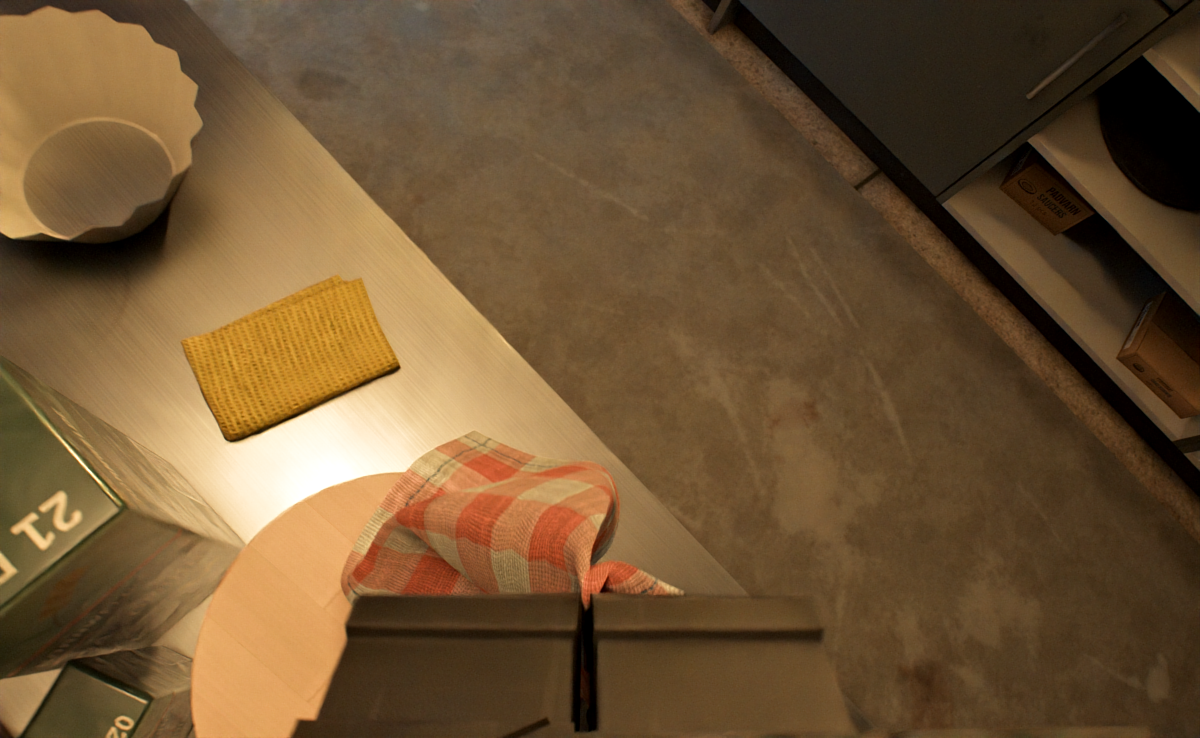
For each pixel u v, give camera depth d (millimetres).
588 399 1429
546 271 1486
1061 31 1252
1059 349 1747
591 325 1475
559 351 1443
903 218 1754
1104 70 1244
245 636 247
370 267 466
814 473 1500
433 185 1480
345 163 1448
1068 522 1616
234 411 411
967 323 1706
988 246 1632
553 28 1664
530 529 193
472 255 1457
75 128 446
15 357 402
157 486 293
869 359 1611
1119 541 1635
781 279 1616
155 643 379
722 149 1679
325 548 261
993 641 1488
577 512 189
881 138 1648
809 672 79
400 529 242
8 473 209
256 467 416
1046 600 1545
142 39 416
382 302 462
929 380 1634
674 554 460
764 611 85
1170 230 1433
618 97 1652
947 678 1441
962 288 1737
